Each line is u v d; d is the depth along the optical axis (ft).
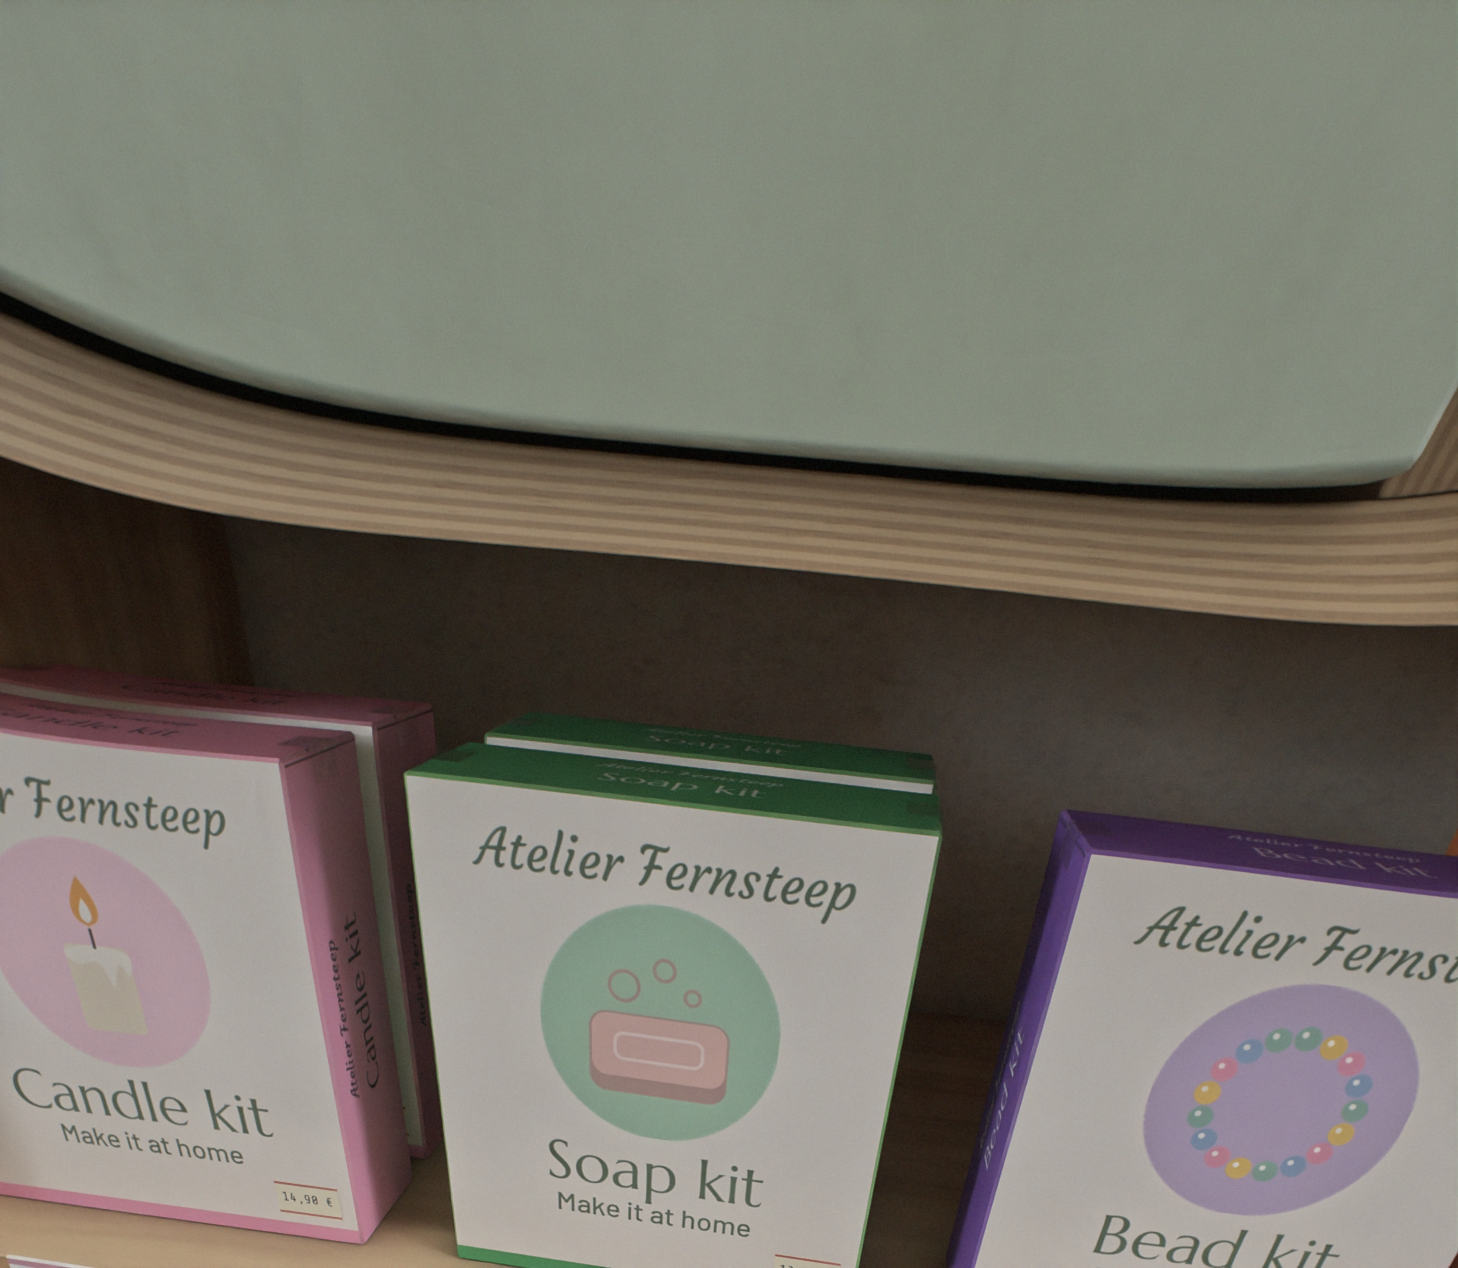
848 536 0.710
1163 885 0.974
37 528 1.493
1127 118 0.567
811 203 0.586
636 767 1.109
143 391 0.725
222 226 0.634
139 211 0.640
